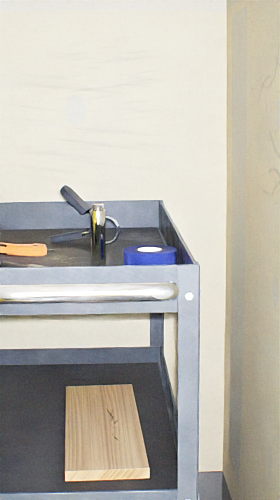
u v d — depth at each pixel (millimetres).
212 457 2120
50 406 1715
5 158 1958
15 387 1828
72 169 1971
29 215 1927
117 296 1110
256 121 1583
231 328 1948
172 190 1991
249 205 1682
